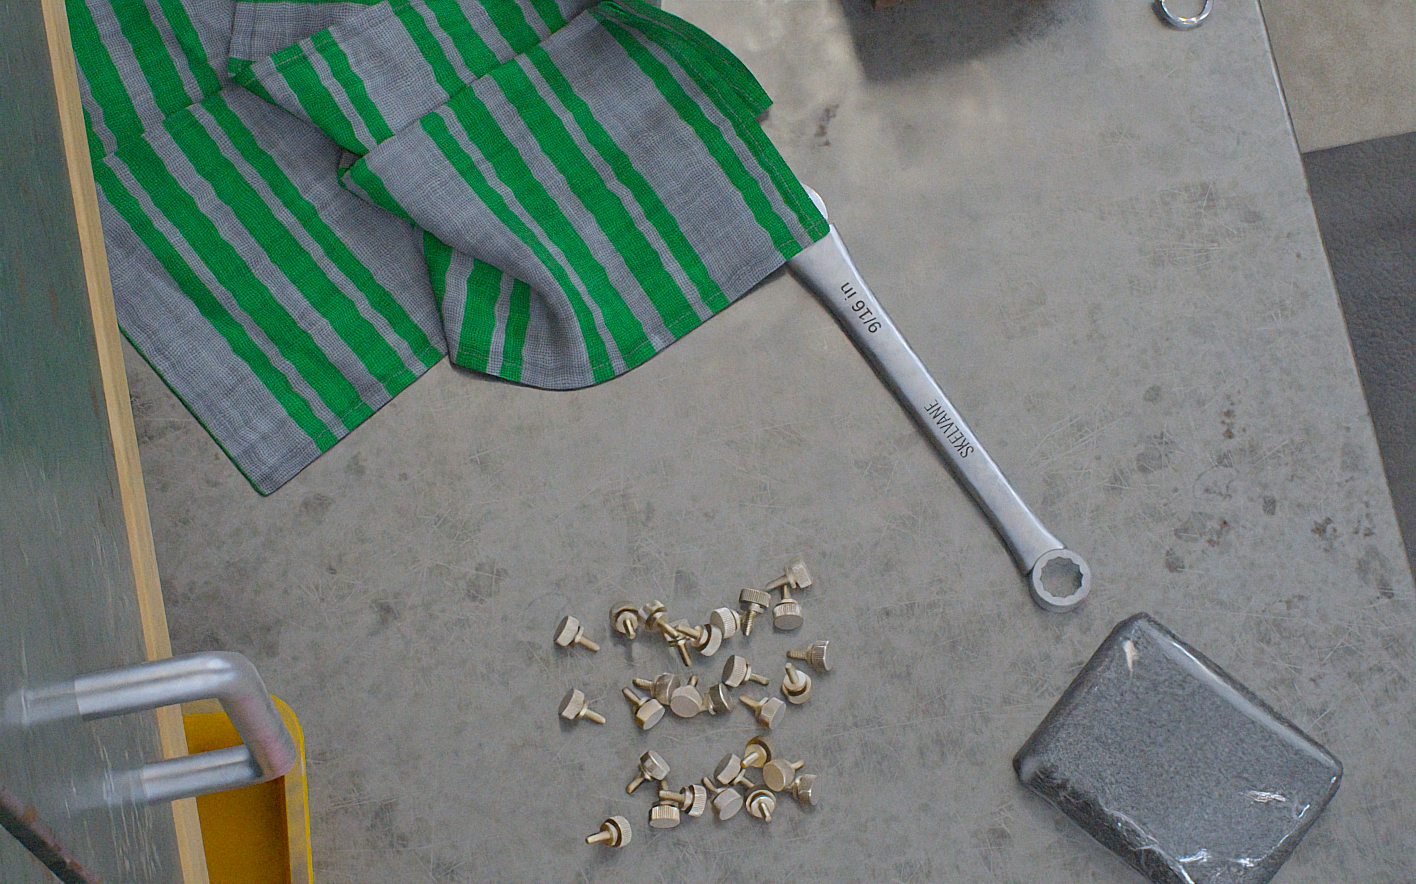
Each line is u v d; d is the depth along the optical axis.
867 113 1.404
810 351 1.375
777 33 1.413
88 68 1.403
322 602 1.343
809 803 1.315
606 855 1.317
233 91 1.393
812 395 1.370
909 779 1.327
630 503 1.356
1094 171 1.398
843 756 1.329
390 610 1.343
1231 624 1.346
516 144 1.388
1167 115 1.405
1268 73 1.411
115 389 0.959
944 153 1.399
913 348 1.370
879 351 1.368
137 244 1.379
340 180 1.376
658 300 1.378
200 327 1.372
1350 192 2.313
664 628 1.327
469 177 1.378
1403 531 2.247
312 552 1.349
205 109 1.391
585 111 1.396
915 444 1.365
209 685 0.758
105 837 0.759
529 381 1.367
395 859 1.316
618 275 1.380
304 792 1.252
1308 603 1.349
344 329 1.373
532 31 1.409
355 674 1.336
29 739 0.668
